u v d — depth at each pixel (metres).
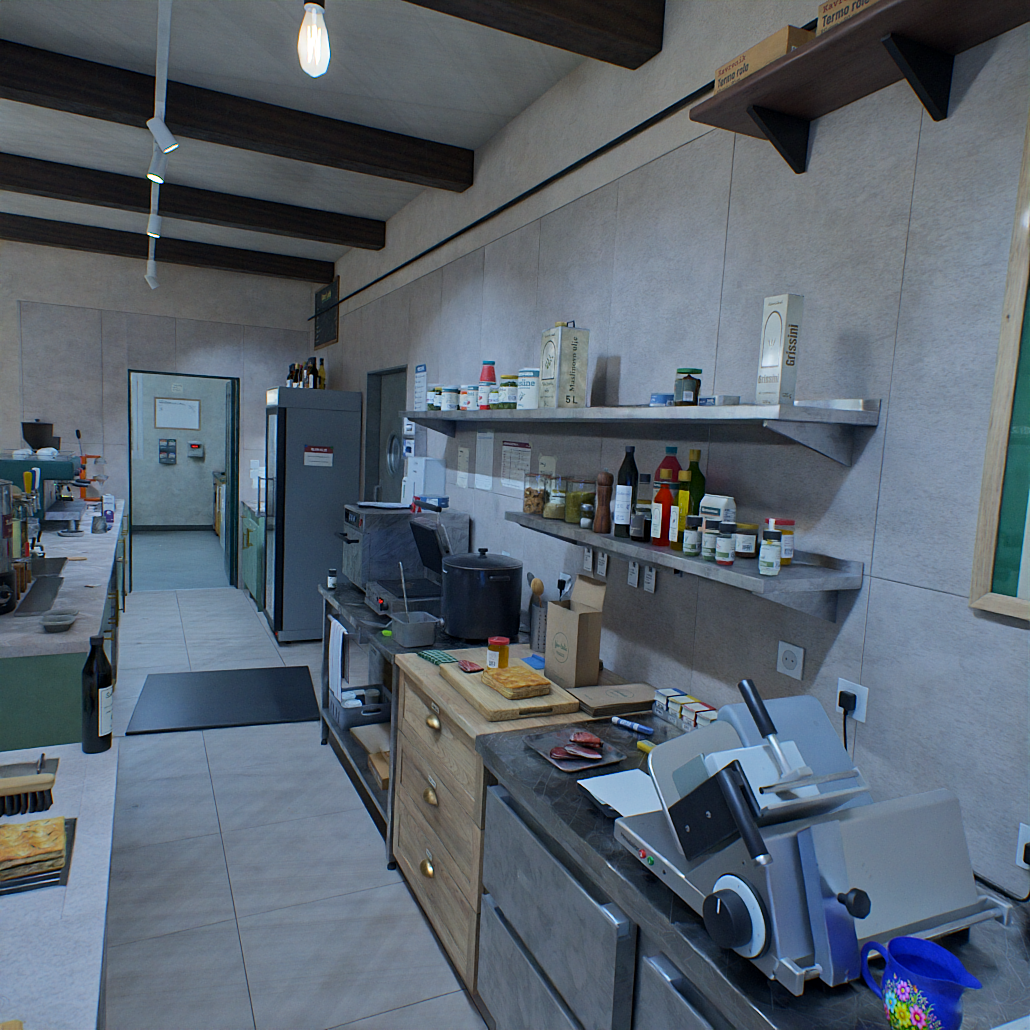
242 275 7.494
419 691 2.670
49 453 5.170
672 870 1.391
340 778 3.745
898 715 1.744
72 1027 1.022
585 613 2.486
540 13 2.335
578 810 1.738
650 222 2.580
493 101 3.357
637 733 2.209
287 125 3.549
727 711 1.610
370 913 2.729
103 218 5.764
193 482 11.610
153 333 7.231
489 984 2.106
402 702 2.844
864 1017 1.164
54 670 2.689
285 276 6.679
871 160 1.808
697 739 1.528
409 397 4.921
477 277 3.915
